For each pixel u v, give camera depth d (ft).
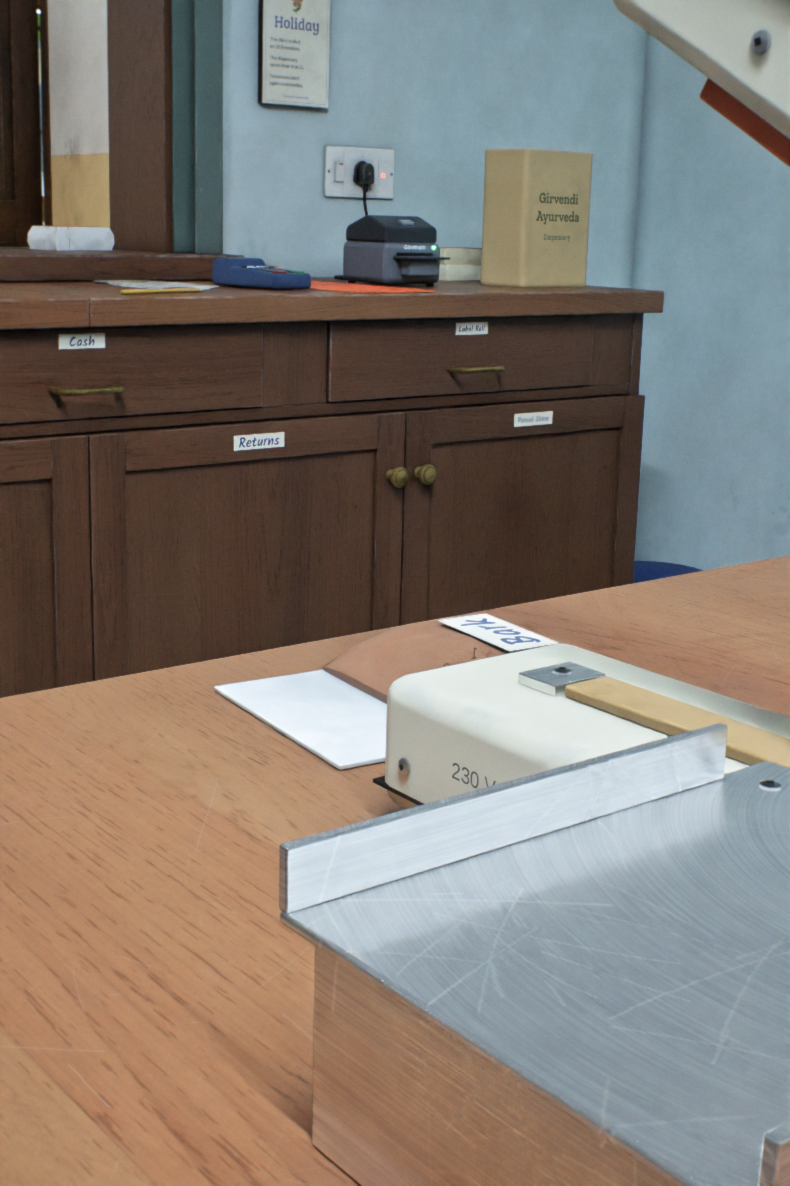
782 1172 0.657
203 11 8.369
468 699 1.441
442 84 9.834
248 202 9.123
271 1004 1.179
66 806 1.561
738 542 10.801
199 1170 0.970
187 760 1.702
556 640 2.023
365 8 9.349
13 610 6.809
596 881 1.015
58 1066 1.085
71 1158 0.979
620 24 10.687
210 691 1.950
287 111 9.159
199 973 1.224
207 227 8.668
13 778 1.634
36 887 1.372
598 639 2.241
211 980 1.214
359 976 0.927
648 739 1.338
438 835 1.024
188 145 8.771
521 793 1.066
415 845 1.012
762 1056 0.804
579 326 8.657
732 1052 0.808
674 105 10.746
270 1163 0.980
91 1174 0.963
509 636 1.944
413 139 9.782
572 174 8.881
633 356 9.001
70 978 1.210
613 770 1.123
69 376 6.766
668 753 1.159
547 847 1.069
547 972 0.890
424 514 8.163
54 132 18.460
